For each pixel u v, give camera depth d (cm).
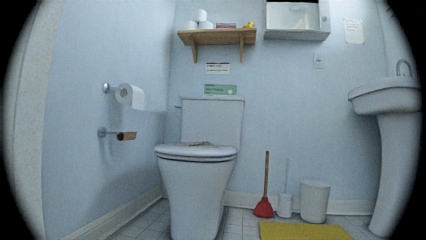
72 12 59.2
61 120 59.8
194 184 73.3
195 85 145.2
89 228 71.5
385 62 121.2
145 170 120.3
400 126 84.1
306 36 127.2
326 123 126.9
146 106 117.9
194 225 79.4
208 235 82.7
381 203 90.2
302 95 131.0
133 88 83.0
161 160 76.2
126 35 92.6
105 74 80.4
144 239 82.9
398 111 81.7
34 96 35.8
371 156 119.8
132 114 103.3
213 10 146.6
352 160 122.1
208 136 121.9
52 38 39.1
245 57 139.7
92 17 69.0
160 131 139.8
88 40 68.7
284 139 131.3
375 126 120.5
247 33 124.0
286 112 132.2
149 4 111.5
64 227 59.9
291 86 132.7
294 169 128.8
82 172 69.8
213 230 85.6
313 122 128.6
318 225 102.2
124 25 90.1
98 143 78.5
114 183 89.8
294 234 92.9
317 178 125.7
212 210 82.3
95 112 76.0
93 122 75.1
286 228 99.3
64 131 61.2
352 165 121.9
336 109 126.2
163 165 75.4
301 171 127.9
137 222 98.5
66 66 60.2
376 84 83.3
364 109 97.4
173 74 148.9
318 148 126.9
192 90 145.3
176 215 81.1
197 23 135.8
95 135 76.6
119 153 93.4
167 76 147.1
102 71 78.3
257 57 138.2
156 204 126.6
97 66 75.1
